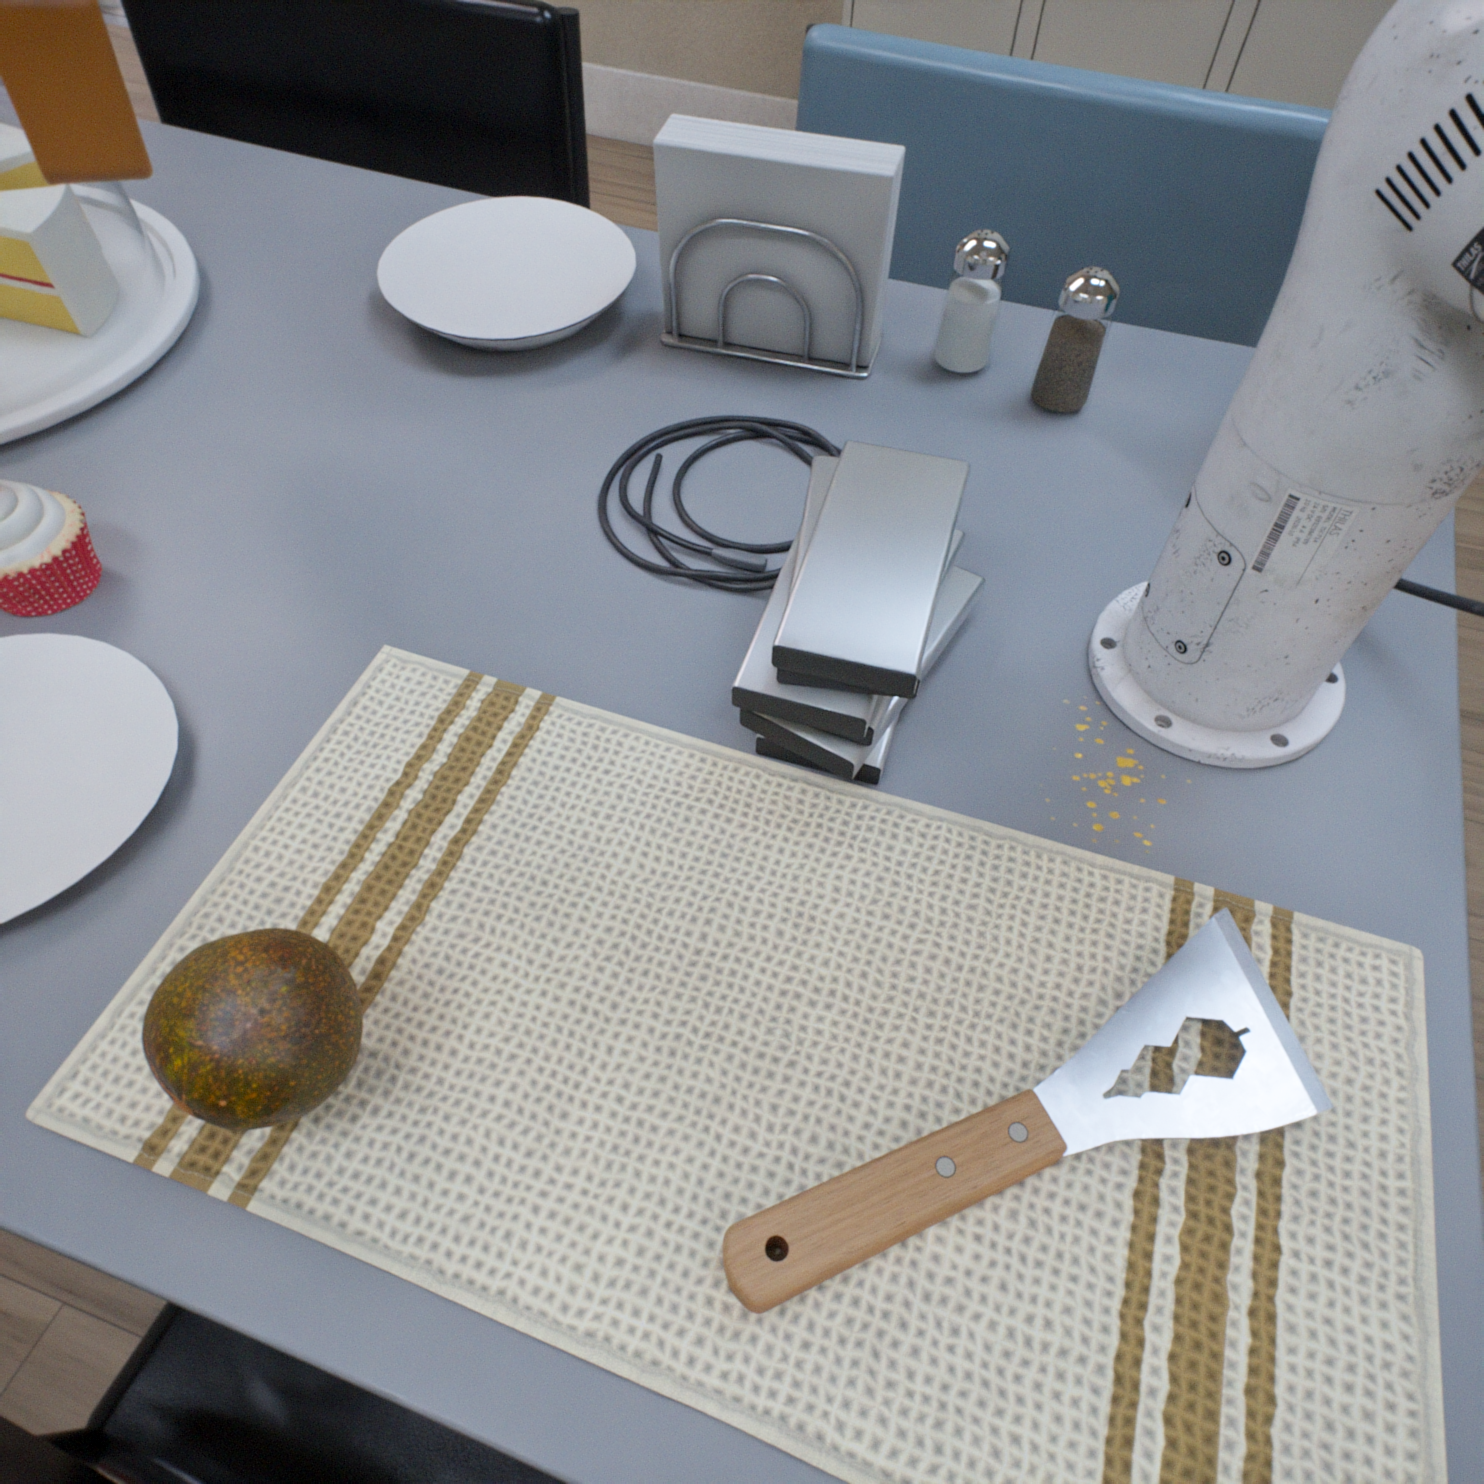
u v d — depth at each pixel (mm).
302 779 519
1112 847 501
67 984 460
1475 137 318
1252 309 818
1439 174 329
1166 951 467
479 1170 412
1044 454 669
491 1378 375
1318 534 427
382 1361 378
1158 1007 439
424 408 694
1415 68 330
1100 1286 390
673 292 705
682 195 659
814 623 463
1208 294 824
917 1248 396
